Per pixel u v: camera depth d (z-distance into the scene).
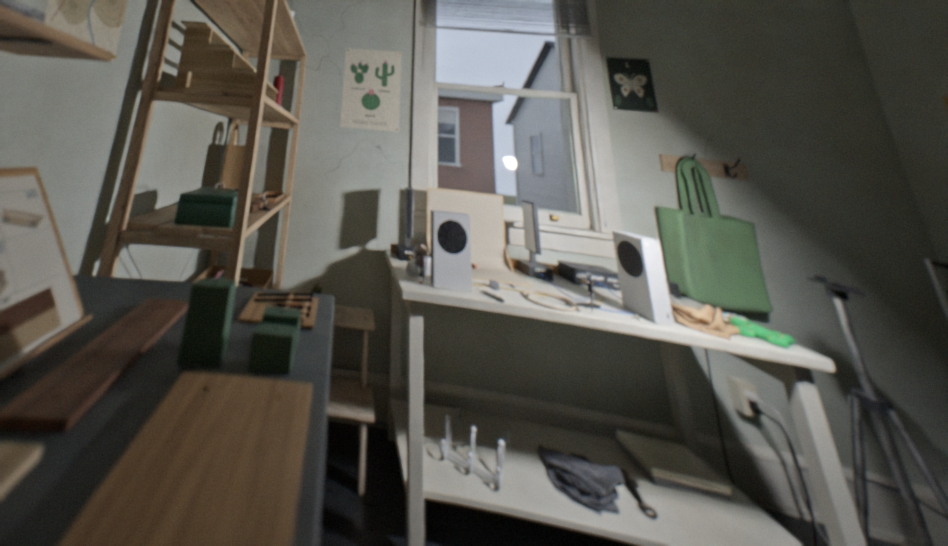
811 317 2.056
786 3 2.469
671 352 1.933
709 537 1.454
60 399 0.554
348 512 1.510
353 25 2.512
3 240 0.707
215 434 0.498
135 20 1.270
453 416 1.829
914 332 2.041
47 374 0.629
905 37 2.244
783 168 2.229
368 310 2.010
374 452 1.792
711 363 2.010
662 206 2.188
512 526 1.545
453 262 1.589
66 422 0.519
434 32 2.580
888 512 1.873
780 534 1.531
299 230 2.197
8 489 0.441
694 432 1.861
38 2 0.895
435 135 2.357
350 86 2.405
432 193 2.110
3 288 0.667
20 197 0.782
